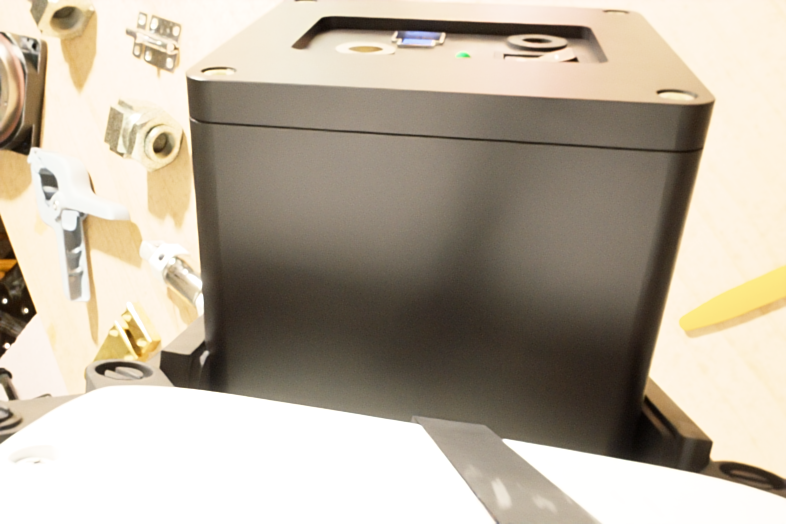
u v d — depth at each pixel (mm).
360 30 162
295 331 136
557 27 156
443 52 145
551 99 110
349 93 115
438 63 127
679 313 472
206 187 126
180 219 769
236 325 137
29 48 895
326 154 120
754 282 440
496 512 66
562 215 117
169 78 762
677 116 108
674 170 111
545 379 131
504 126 113
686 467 131
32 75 888
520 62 128
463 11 167
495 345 130
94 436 85
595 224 117
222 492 73
